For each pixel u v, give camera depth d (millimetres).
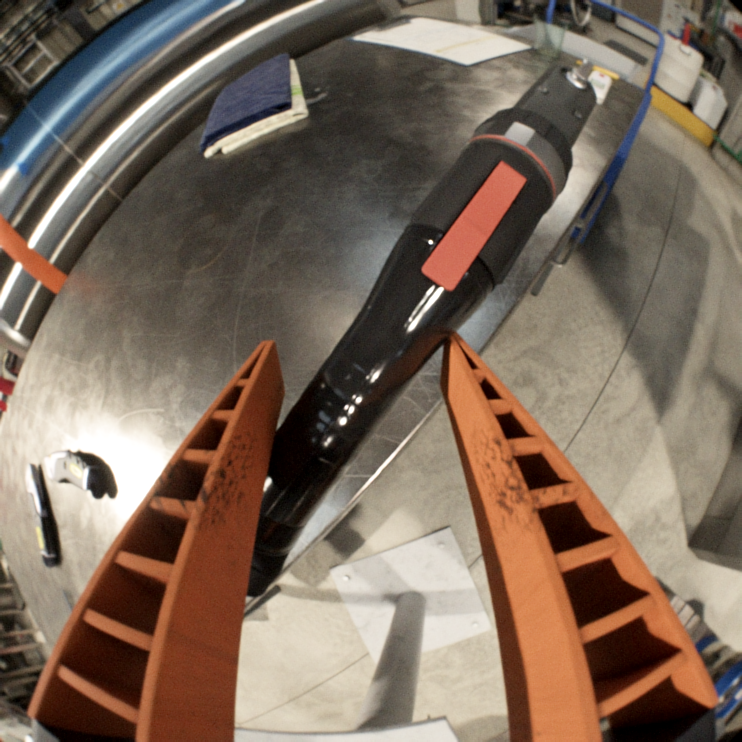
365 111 335
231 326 284
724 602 530
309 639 975
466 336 240
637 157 1192
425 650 881
